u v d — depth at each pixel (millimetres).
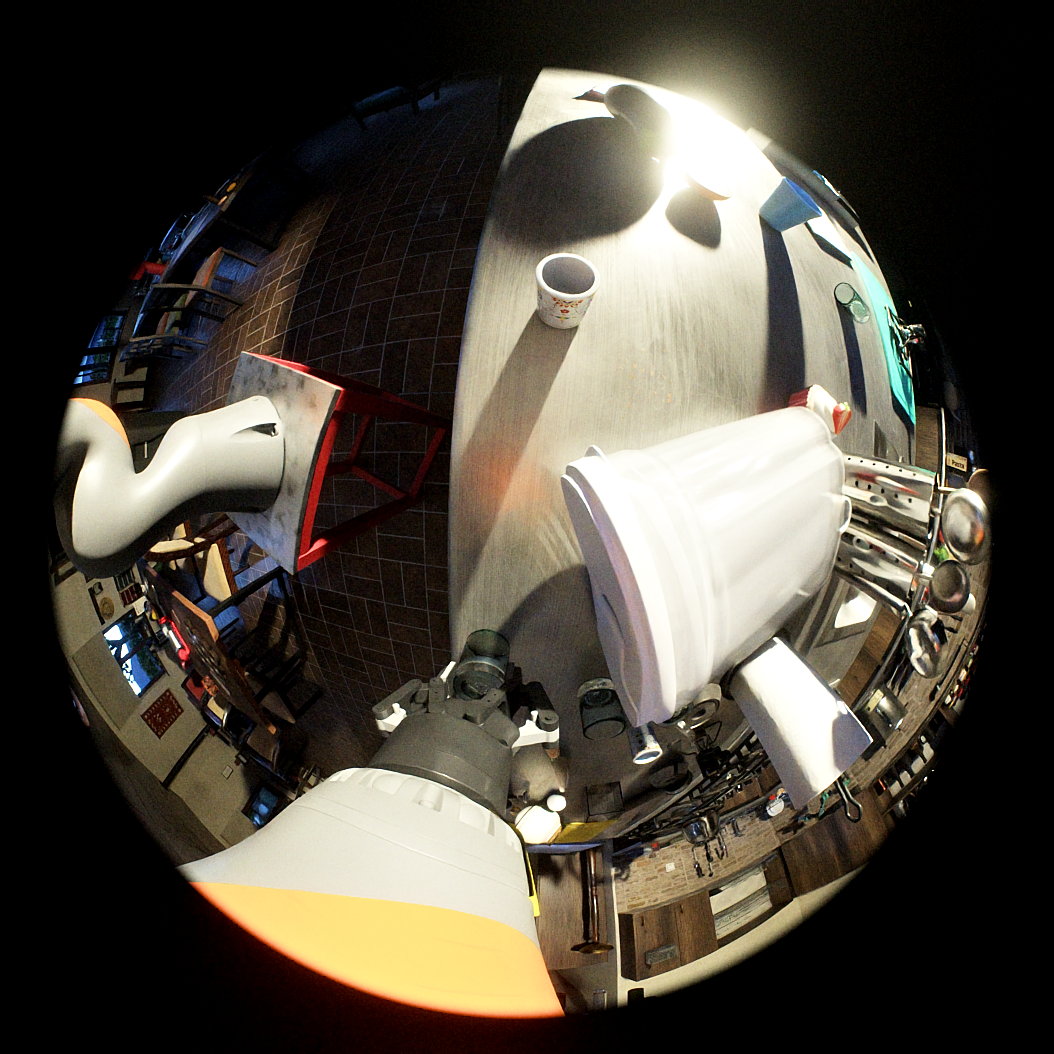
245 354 275
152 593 720
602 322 179
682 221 114
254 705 816
